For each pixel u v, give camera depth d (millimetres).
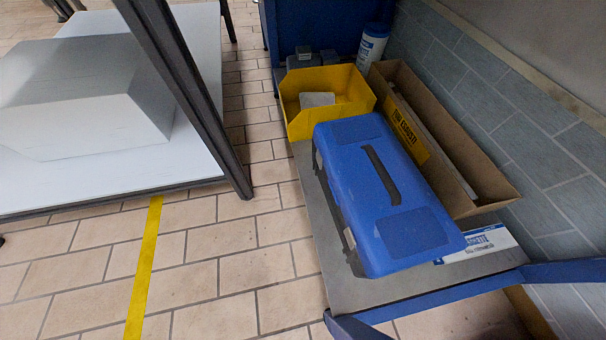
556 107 457
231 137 982
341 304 471
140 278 654
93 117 528
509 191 531
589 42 400
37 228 736
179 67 320
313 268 677
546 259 524
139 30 269
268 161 909
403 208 413
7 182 575
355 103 638
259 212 779
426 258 364
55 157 609
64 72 536
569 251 478
